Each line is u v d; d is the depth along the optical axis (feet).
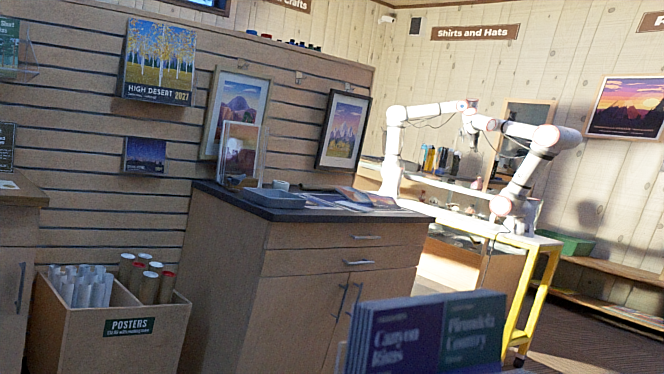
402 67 17.744
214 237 6.509
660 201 11.120
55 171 6.375
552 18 13.089
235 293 6.005
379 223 6.185
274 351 5.992
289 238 5.663
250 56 6.962
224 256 6.278
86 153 6.504
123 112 6.508
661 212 11.099
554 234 12.588
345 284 6.191
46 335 6.054
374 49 18.108
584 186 12.241
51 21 5.984
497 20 14.418
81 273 6.457
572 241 11.587
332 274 6.057
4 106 6.013
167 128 6.756
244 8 15.844
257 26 16.132
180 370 6.923
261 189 6.217
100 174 6.577
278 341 5.976
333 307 6.204
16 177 5.640
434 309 1.290
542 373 8.159
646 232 11.266
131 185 6.752
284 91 7.276
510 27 14.029
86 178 6.526
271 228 5.537
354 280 6.240
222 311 6.203
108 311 5.674
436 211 9.351
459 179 14.092
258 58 7.013
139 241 6.966
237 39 6.840
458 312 1.341
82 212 6.604
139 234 6.943
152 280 6.019
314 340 6.216
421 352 1.276
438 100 16.278
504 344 7.731
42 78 6.089
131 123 6.574
